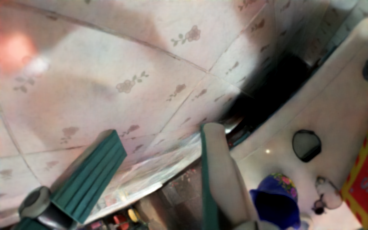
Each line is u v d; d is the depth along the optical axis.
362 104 0.148
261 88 0.519
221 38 0.145
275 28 0.188
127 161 0.285
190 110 0.264
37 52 0.051
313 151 0.198
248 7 0.120
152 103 0.174
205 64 0.171
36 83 0.062
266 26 0.170
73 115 0.106
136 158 0.303
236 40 0.162
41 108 0.077
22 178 0.105
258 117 0.915
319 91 0.211
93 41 0.072
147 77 0.132
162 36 0.103
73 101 0.096
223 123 0.599
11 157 0.077
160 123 0.233
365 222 0.084
